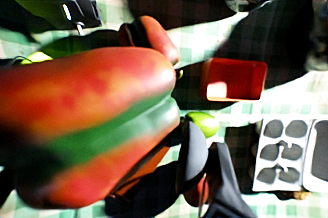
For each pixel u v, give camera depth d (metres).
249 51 0.348
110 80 0.071
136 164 0.086
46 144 0.066
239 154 0.390
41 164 0.072
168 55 0.235
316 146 0.433
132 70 0.077
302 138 0.379
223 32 0.327
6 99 0.064
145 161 0.091
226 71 0.342
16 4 0.251
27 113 0.063
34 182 0.071
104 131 0.075
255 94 0.348
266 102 0.382
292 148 0.396
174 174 0.358
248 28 0.338
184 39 0.311
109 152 0.075
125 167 0.082
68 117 0.065
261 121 0.369
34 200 0.072
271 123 0.378
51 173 0.071
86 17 0.226
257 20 0.340
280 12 0.348
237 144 0.383
